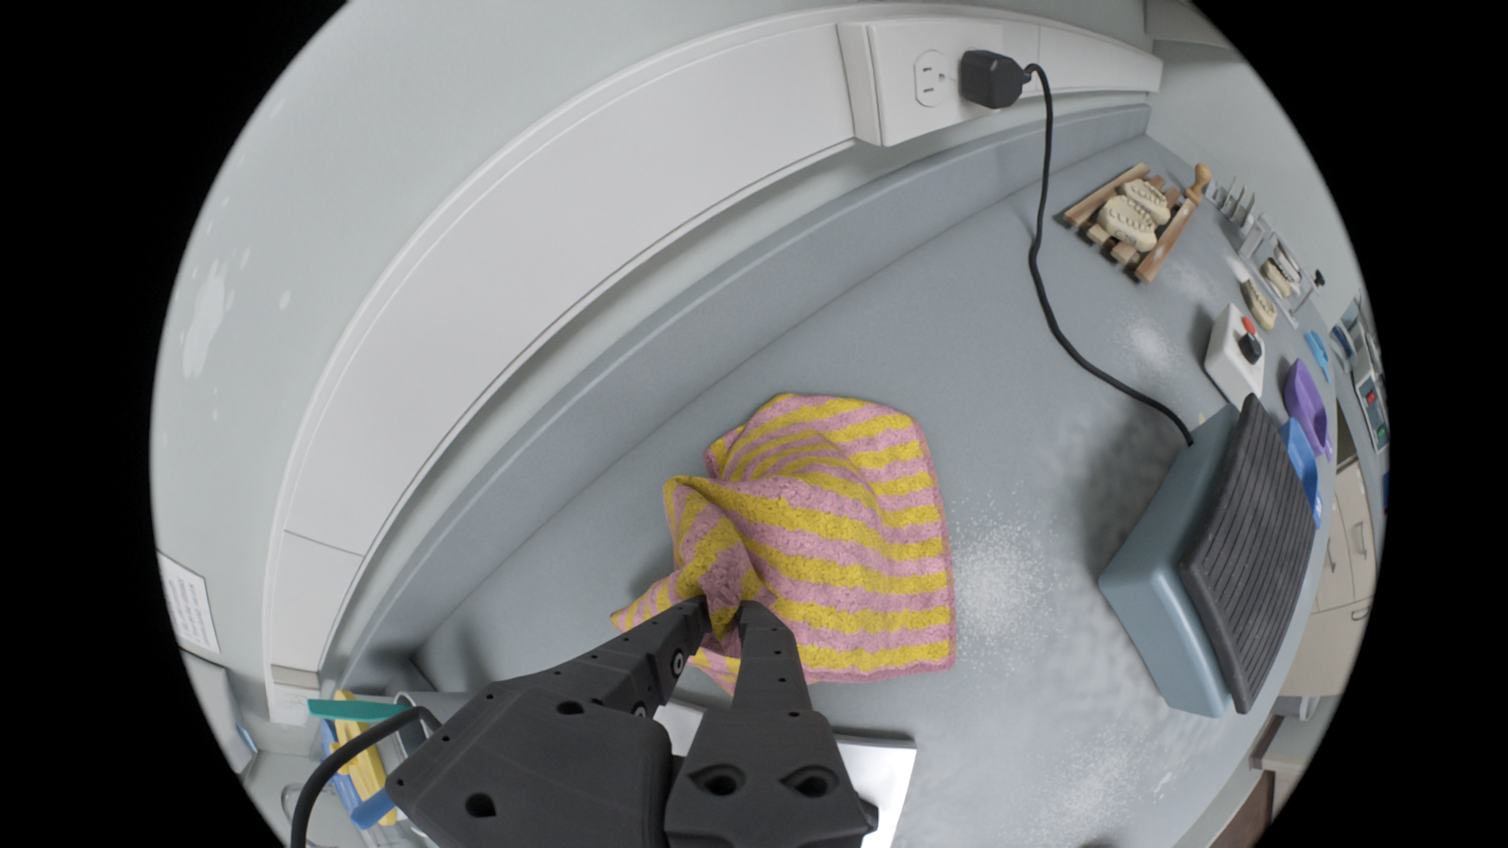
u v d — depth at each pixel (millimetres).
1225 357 142
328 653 183
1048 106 137
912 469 216
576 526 266
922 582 194
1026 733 149
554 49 73
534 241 119
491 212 98
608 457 265
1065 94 198
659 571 238
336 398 92
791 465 180
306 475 93
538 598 254
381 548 188
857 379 251
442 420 146
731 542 118
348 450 110
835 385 253
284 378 74
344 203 58
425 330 111
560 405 210
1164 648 108
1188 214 199
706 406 272
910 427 219
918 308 259
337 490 114
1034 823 119
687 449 264
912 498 212
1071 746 135
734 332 246
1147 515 152
